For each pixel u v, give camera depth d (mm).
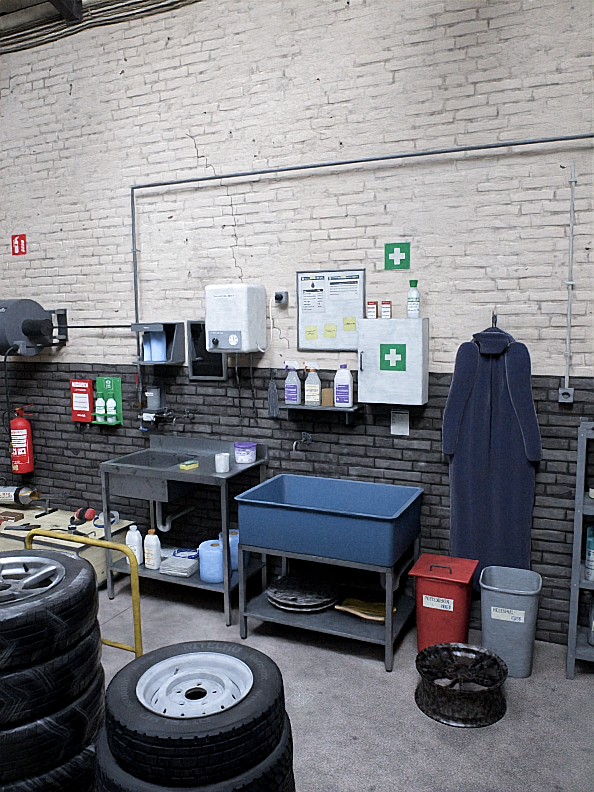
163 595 4124
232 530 4095
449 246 3437
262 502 3379
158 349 4122
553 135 3158
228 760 1671
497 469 3389
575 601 3045
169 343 4261
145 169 4199
